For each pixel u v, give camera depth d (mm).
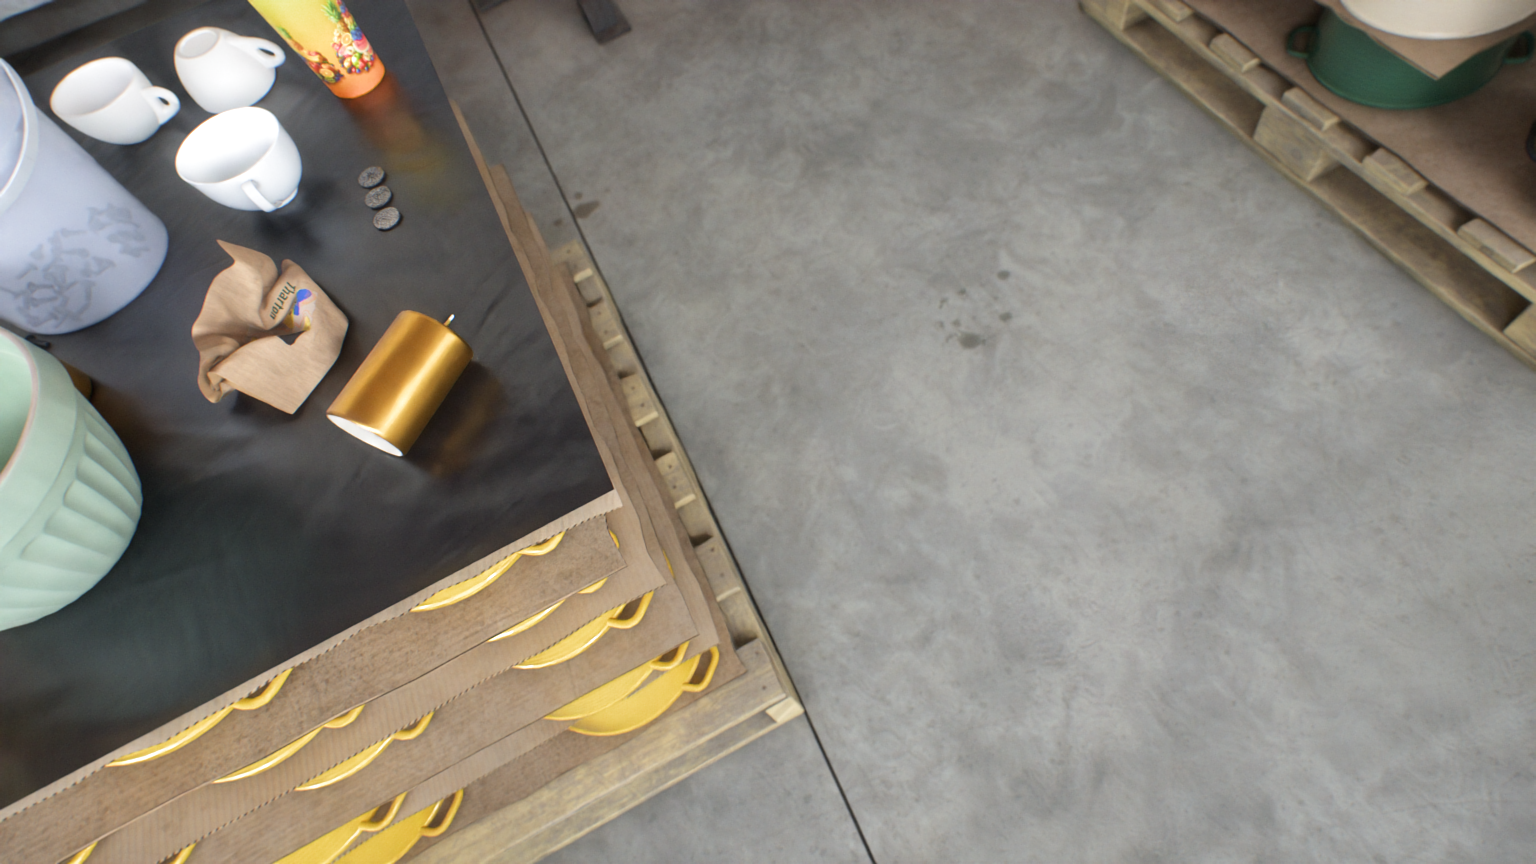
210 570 730
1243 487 1372
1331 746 1191
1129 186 1685
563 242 1905
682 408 1641
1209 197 1638
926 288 1664
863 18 2061
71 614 735
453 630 794
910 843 1225
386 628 808
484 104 2176
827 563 1439
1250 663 1253
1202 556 1334
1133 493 1399
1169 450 1421
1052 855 1188
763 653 1247
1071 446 1456
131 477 740
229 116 911
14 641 732
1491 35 1341
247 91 1011
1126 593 1328
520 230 1357
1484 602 1240
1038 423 1487
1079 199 1694
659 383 1678
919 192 1780
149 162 1005
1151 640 1291
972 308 1623
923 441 1512
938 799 1244
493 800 1218
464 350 748
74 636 724
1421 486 1326
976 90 1882
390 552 705
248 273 787
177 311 884
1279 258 1550
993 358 1564
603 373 1363
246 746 780
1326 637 1252
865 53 2004
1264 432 1407
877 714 1312
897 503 1466
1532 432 1335
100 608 732
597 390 1185
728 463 1565
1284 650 1254
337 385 800
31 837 780
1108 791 1211
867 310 1666
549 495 702
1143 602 1317
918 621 1366
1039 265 1639
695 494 1412
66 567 684
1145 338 1525
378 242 880
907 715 1304
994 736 1268
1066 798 1216
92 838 770
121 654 708
